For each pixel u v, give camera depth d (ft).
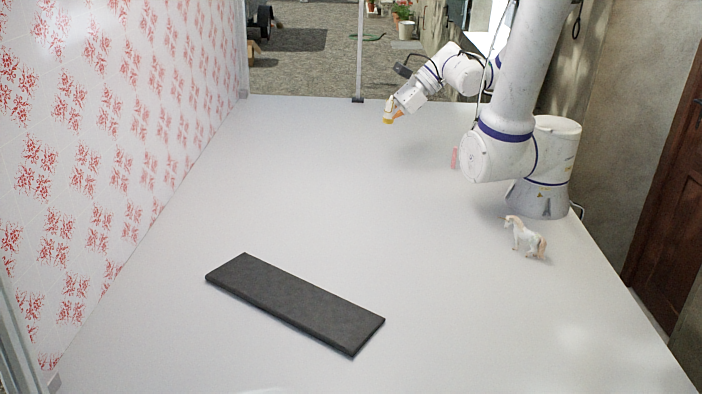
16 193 2.981
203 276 4.320
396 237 4.934
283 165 6.238
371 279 4.358
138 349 3.590
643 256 8.702
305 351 3.624
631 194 8.283
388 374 3.467
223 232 4.913
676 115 7.656
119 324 3.797
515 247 4.784
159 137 5.087
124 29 4.246
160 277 4.291
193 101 6.081
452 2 16.295
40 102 3.170
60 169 3.413
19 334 2.880
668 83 7.428
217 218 5.130
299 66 21.077
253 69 20.466
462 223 5.197
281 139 6.939
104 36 3.922
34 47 3.090
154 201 5.027
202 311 3.947
